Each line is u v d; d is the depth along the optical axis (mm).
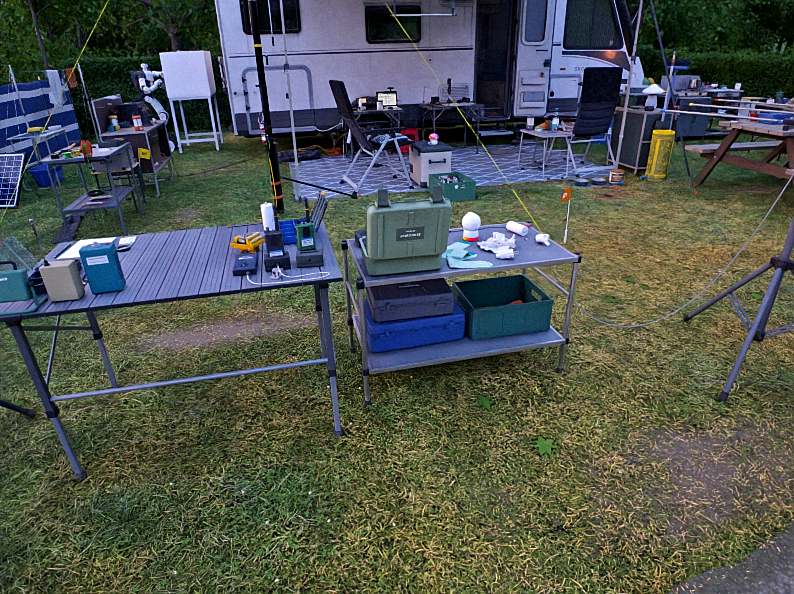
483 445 1899
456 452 1872
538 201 4906
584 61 7681
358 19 6716
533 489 1700
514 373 2321
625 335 2584
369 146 5175
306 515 1628
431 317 2138
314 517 1619
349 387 2258
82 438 1981
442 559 1471
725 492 1649
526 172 6099
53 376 2384
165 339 2681
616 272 3317
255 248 1848
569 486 1706
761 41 30940
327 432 1991
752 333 2067
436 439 1939
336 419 1935
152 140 5322
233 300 3096
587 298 2995
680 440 1884
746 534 1499
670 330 2626
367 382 2075
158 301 1493
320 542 1534
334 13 6617
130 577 1423
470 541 1524
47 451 1880
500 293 2482
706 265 3403
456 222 4374
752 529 1514
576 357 2425
